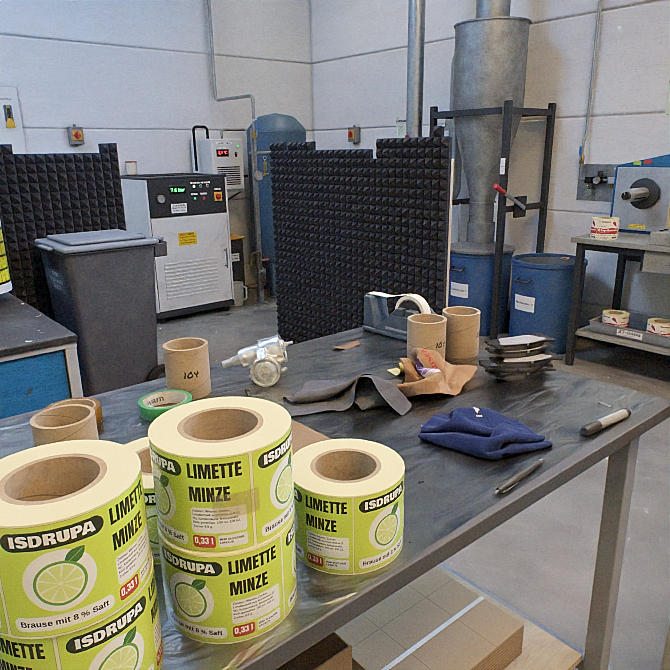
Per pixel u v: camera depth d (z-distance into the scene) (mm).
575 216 4320
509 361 1282
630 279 4114
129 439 1070
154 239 3212
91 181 3482
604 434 1063
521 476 917
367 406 1169
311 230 3858
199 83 5404
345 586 703
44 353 2346
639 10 3753
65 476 577
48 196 3343
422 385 1201
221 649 617
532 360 1286
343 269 3703
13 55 4467
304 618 656
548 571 2012
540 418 1127
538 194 4503
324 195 3698
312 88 6166
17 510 487
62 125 4771
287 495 632
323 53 5944
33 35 4520
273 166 4060
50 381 2383
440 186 3004
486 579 1978
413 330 1384
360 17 5489
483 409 1118
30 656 505
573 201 4310
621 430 1077
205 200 4943
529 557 2081
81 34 4722
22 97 4559
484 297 4427
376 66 5459
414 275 3282
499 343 1298
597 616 1334
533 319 4057
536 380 1309
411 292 3313
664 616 1816
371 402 1170
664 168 3584
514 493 886
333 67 5877
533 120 4423
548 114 4194
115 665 535
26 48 4509
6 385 2284
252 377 1289
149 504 722
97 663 523
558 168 4346
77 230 3480
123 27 4905
